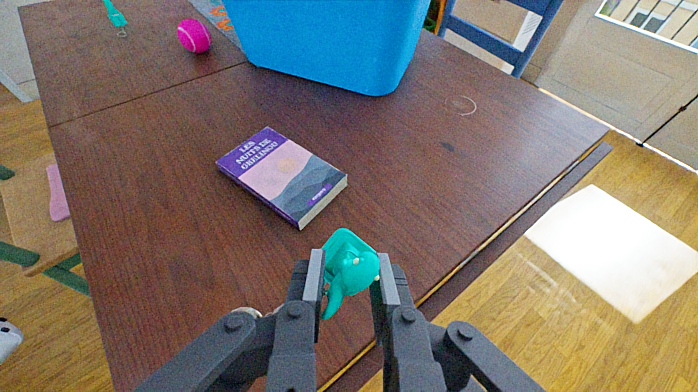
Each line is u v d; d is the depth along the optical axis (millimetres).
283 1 477
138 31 716
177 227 398
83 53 651
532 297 1095
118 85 584
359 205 427
